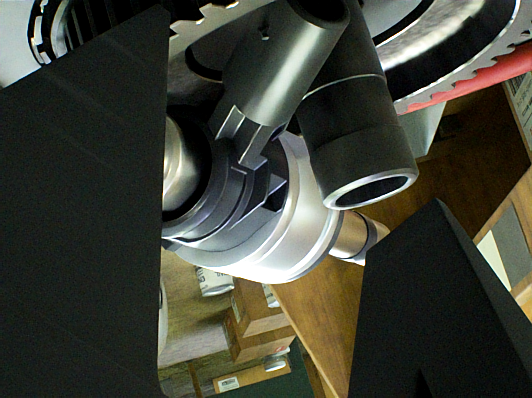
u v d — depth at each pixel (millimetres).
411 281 125
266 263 158
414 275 125
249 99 139
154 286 73
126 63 96
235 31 152
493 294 117
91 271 69
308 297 1291
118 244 74
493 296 117
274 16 133
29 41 157
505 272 620
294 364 4594
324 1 136
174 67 155
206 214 145
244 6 129
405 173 145
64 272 67
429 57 172
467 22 166
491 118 1253
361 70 147
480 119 1244
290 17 131
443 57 171
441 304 120
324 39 132
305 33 131
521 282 600
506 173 1336
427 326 120
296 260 161
